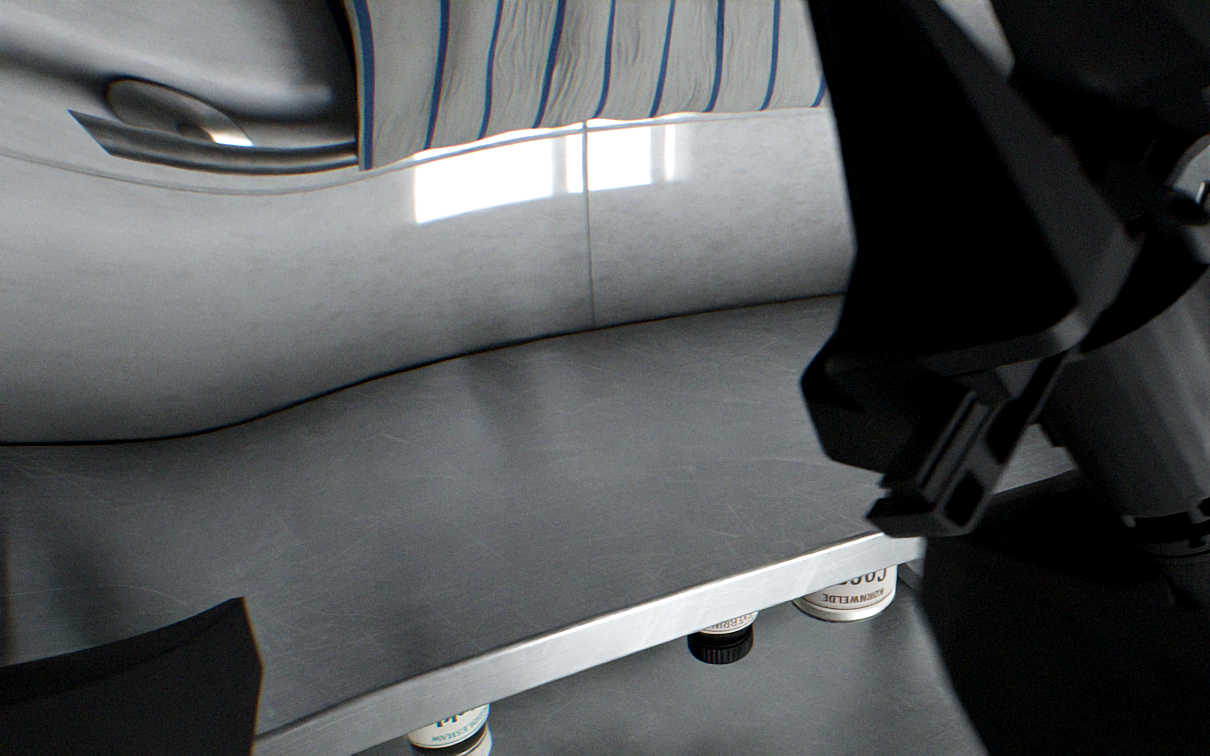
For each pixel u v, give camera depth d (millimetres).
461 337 719
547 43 582
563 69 597
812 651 1030
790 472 672
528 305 744
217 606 89
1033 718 101
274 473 573
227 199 541
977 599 108
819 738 938
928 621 125
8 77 497
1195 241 209
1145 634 86
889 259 194
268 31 517
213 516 529
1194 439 229
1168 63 218
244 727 90
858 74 176
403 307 672
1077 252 169
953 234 192
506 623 514
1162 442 228
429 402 666
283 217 564
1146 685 83
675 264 808
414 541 551
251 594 487
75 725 69
